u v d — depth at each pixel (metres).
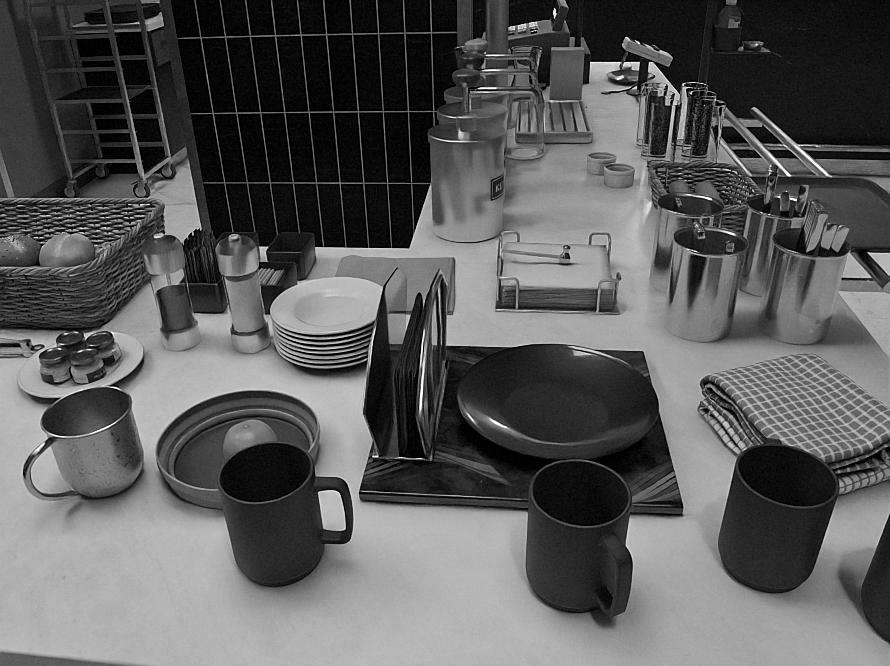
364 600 0.670
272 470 0.715
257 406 0.914
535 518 0.622
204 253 1.121
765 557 0.638
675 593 0.666
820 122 4.223
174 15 2.919
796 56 4.062
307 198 3.253
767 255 1.117
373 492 0.772
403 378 0.771
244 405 0.912
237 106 3.080
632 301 1.150
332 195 3.235
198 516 0.768
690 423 0.881
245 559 0.668
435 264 1.273
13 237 1.209
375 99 3.011
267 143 3.147
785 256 0.987
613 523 0.598
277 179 3.223
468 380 0.902
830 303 1.000
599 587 0.631
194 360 1.035
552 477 0.669
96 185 4.572
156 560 0.716
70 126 4.413
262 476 0.715
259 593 0.679
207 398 0.953
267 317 1.137
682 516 0.749
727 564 0.675
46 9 4.127
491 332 1.080
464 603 0.664
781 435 0.758
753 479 0.694
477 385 0.901
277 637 0.637
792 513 0.607
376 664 0.612
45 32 4.129
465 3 2.795
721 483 0.789
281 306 1.024
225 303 1.159
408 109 3.019
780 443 0.692
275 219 3.319
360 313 1.020
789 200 1.061
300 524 0.657
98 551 0.727
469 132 1.303
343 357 0.973
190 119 3.125
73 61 4.283
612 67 2.748
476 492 0.767
